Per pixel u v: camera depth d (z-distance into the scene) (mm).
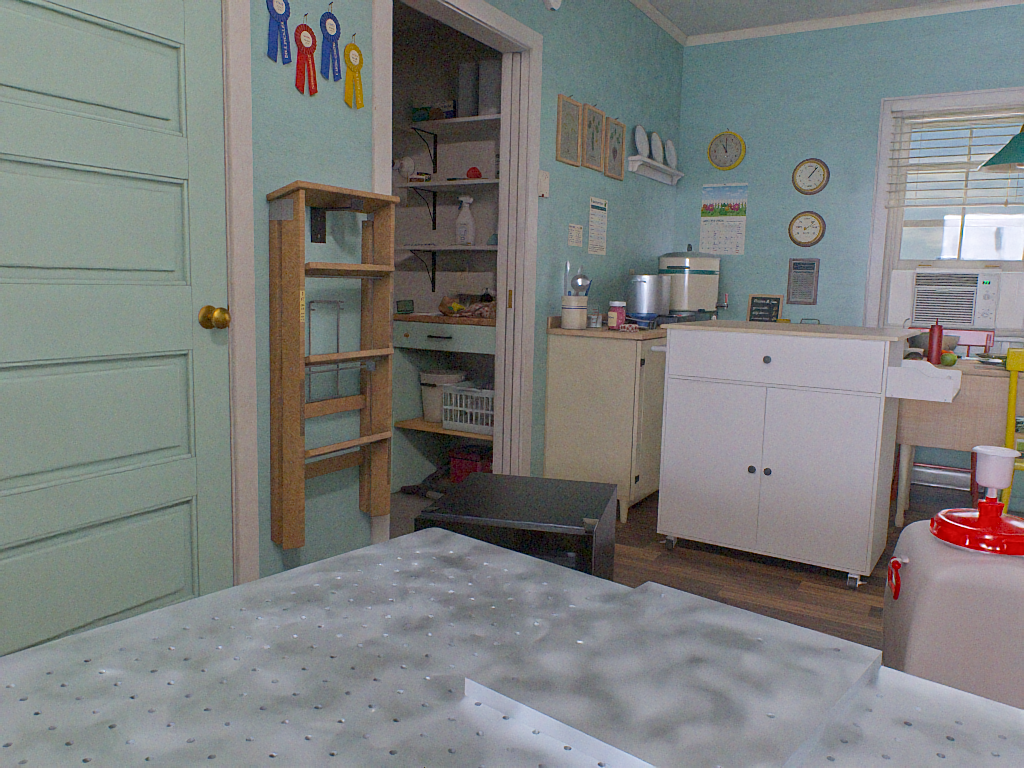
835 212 4573
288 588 723
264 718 511
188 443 2045
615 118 4109
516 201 3414
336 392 2483
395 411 3941
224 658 589
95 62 1739
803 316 4718
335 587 728
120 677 557
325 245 2385
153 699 530
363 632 638
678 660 577
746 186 4804
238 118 2052
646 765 453
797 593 2815
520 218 3411
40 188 1662
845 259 4571
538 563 804
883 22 4356
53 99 1679
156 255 1909
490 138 4086
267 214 2182
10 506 1660
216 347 2077
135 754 469
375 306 2503
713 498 3111
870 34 4393
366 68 2472
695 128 4927
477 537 1861
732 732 486
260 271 2179
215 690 543
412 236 4396
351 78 2411
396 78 4344
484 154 4114
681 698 524
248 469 2183
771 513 2993
